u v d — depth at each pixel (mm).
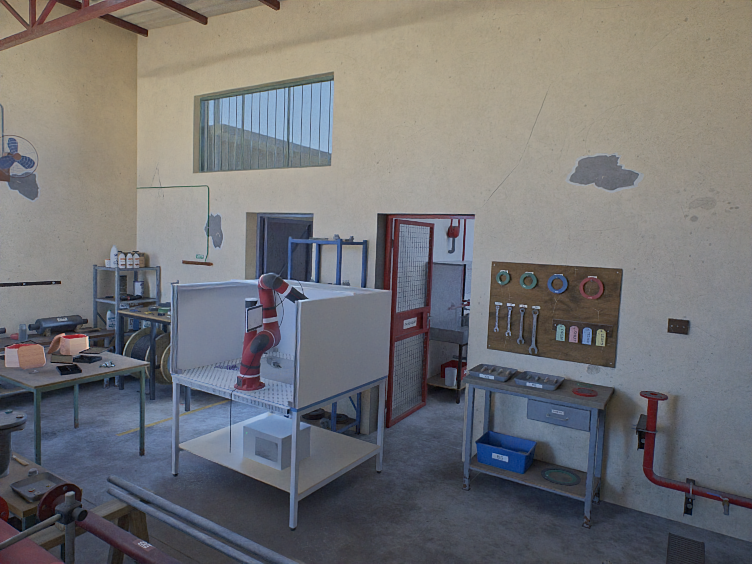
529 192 3937
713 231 3322
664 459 3526
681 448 3470
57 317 5675
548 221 3871
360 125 4730
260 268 5760
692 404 3425
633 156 3548
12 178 5383
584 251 3744
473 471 4143
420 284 5965
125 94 6363
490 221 4111
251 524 3256
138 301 6150
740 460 3297
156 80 6278
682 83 3377
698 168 3350
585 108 3699
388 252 4814
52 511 1989
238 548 3001
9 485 2465
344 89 4808
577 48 3711
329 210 4961
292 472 3178
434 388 6457
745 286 3244
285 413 3139
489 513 3505
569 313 3800
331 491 3722
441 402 5901
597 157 3670
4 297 5401
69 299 5969
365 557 2964
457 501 3650
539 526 3367
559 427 3892
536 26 3857
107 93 6171
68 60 5769
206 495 3594
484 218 4137
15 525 2685
